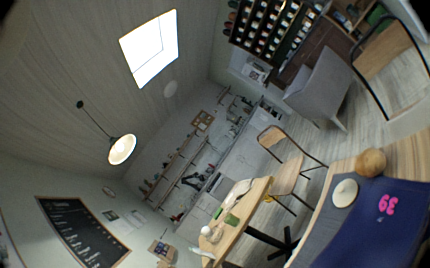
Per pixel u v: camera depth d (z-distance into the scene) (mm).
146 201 2868
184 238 2240
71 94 927
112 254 780
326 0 844
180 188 3057
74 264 388
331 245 186
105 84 1290
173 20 1532
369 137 747
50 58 512
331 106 1060
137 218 1834
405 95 347
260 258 1174
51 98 717
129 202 2171
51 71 589
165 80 2379
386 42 155
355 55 1034
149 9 1060
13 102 315
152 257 1149
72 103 991
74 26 535
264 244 1310
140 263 927
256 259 1212
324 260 173
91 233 808
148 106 2416
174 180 3102
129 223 1523
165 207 2881
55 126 888
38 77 487
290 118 3185
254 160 2862
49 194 680
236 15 1838
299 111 1618
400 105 413
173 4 1250
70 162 1283
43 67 490
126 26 1010
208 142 3455
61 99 836
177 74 2597
